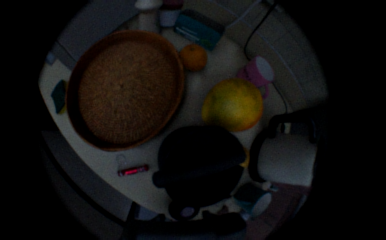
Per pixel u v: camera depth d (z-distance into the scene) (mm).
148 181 246
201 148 265
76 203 608
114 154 239
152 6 172
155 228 63
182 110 282
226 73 321
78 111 222
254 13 203
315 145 119
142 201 234
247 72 273
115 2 165
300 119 157
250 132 314
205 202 165
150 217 724
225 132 173
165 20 272
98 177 949
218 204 269
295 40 172
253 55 348
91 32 186
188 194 202
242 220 111
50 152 778
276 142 236
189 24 255
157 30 268
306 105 298
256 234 570
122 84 256
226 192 169
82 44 187
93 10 132
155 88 277
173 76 281
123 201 967
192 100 290
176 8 228
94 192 898
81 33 157
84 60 214
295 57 218
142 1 159
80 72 221
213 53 323
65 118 214
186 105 286
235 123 207
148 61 275
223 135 202
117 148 196
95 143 196
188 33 287
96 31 200
